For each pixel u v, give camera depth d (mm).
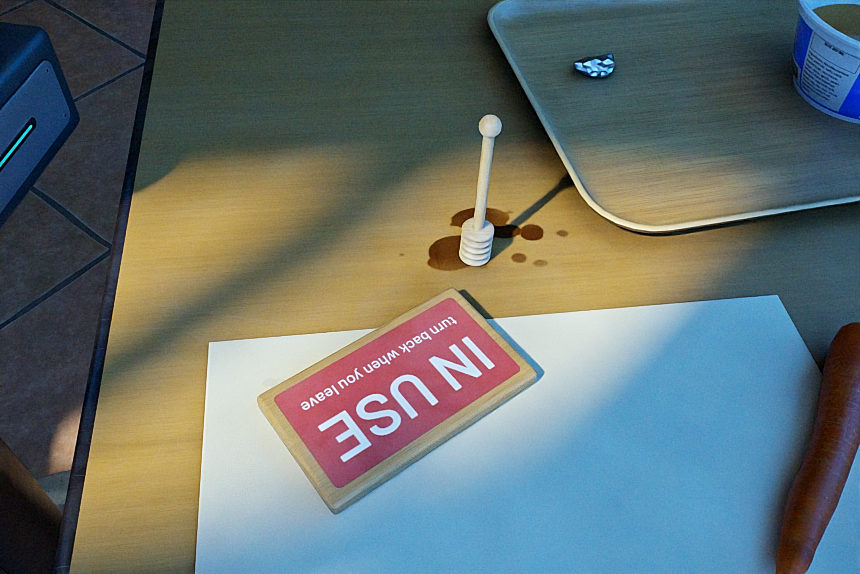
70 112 528
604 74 608
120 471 380
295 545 358
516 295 466
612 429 405
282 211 505
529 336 444
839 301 473
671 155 553
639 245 498
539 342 441
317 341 435
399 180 530
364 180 528
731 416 414
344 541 360
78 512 366
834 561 363
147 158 534
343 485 366
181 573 349
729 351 443
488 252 476
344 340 436
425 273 474
